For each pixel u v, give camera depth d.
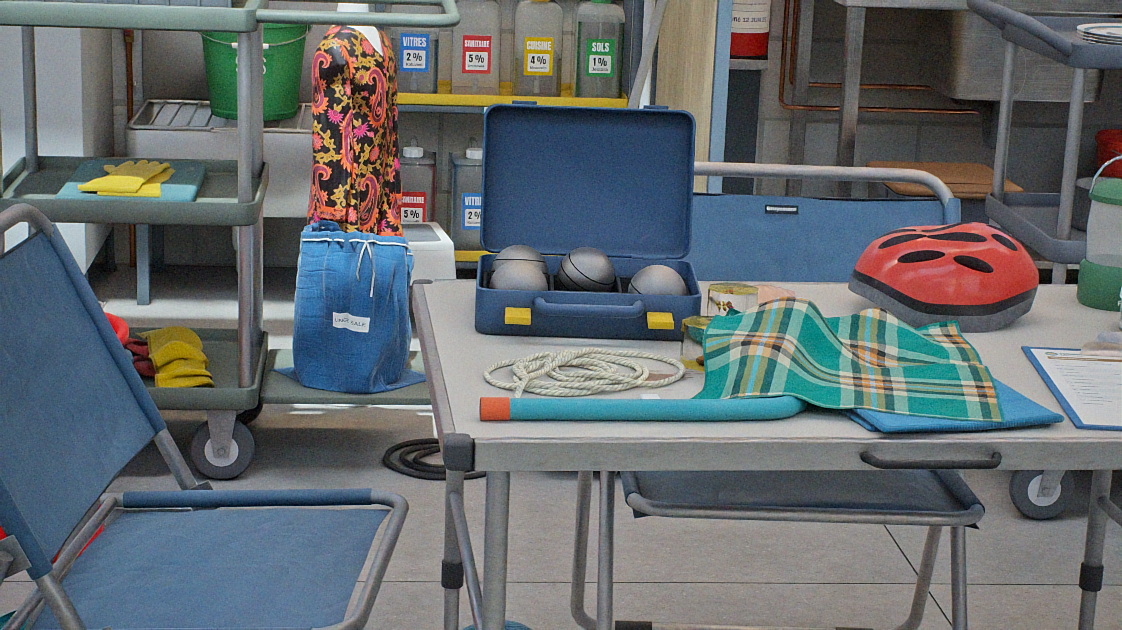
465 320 2.482
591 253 2.519
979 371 2.296
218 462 3.946
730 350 2.232
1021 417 2.136
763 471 2.769
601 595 2.850
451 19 3.759
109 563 2.415
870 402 2.159
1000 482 4.129
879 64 5.682
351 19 3.729
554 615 3.382
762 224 3.011
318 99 4.251
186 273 5.572
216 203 3.779
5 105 4.877
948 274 2.510
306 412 4.403
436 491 3.947
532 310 2.410
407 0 4.106
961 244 2.523
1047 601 3.526
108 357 2.622
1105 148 5.472
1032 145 5.780
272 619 2.265
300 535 2.479
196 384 3.923
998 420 2.123
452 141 5.636
